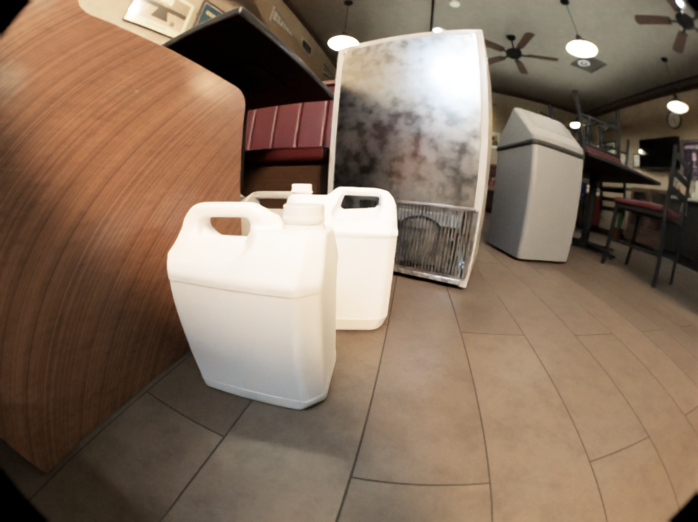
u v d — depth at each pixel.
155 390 0.227
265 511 0.110
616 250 1.582
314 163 1.001
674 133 1.082
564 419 0.199
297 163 1.016
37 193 0.086
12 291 0.061
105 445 0.104
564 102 3.112
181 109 0.246
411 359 0.372
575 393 0.240
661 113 1.193
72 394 0.106
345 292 0.414
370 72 0.603
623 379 0.226
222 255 0.230
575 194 0.865
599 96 2.243
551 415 0.214
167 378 0.257
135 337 0.226
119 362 0.192
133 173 0.207
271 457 0.180
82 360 0.137
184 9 0.649
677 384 0.132
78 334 0.140
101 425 0.127
